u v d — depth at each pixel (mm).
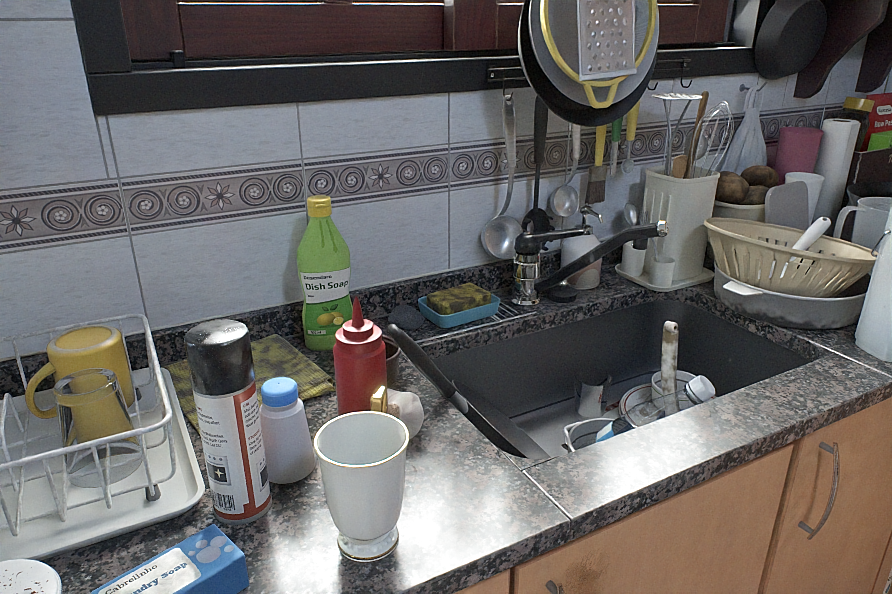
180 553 586
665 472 745
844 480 1009
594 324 1204
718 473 784
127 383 815
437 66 1029
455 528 665
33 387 758
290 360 966
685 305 1253
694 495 813
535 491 716
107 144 858
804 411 858
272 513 686
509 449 864
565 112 1046
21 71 788
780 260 1067
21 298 872
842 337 1051
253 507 670
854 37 1337
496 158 1154
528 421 1172
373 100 1011
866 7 1306
